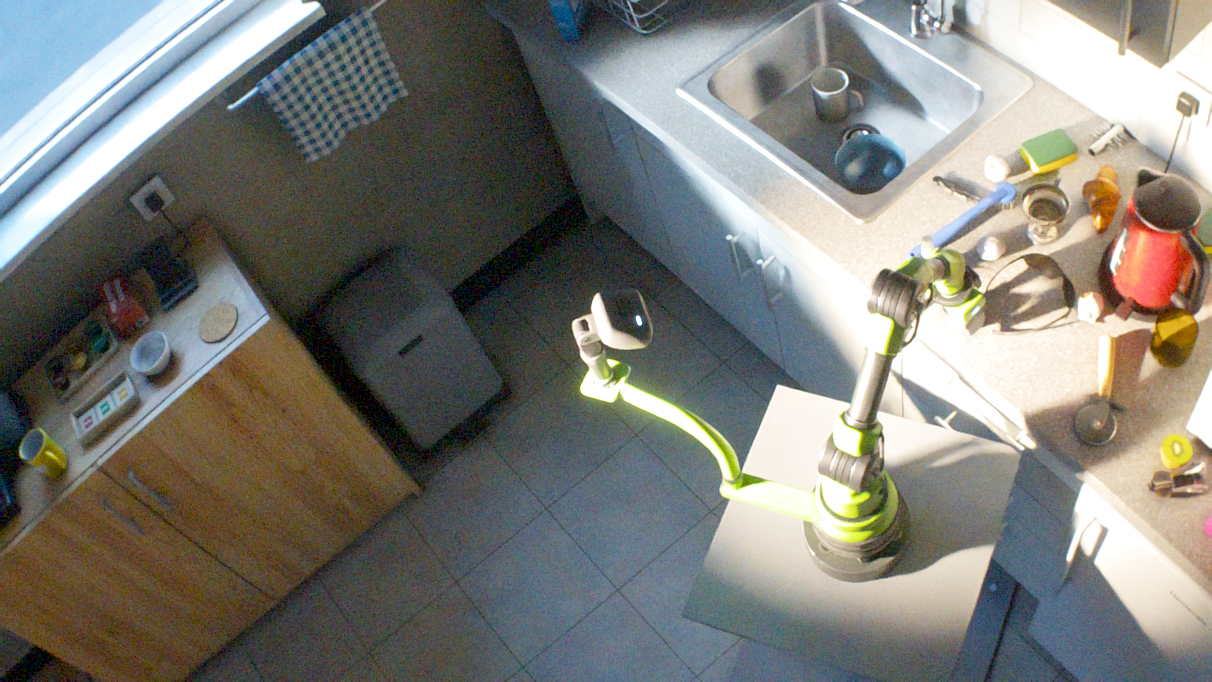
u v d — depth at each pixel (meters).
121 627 2.333
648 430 2.819
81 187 2.042
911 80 2.182
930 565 1.704
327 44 2.180
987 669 2.290
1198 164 1.760
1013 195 1.821
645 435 2.813
